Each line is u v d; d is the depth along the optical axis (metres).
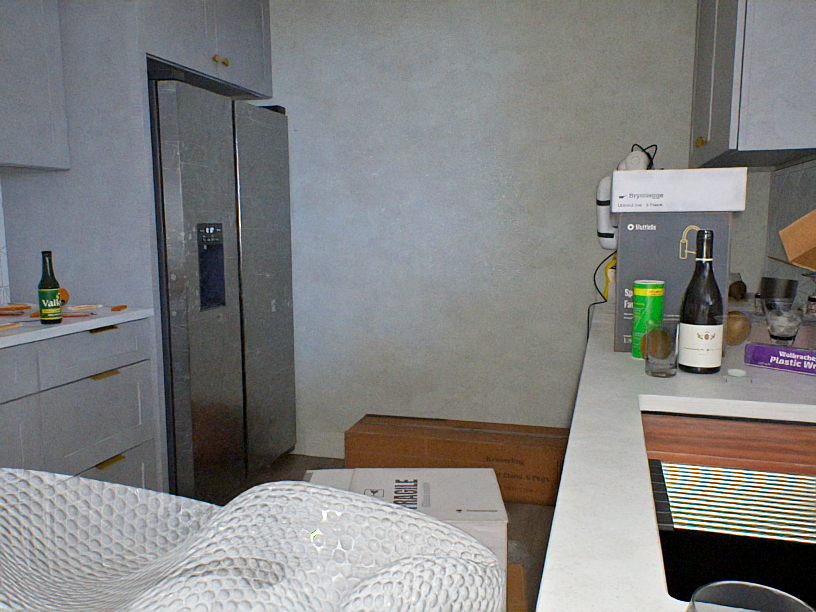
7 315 2.408
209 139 2.746
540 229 3.239
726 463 1.067
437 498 1.882
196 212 2.673
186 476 2.723
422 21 3.271
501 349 3.358
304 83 3.465
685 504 0.922
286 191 3.400
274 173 3.275
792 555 1.221
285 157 3.380
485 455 3.084
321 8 3.395
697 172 1.601
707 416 1.275
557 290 3.252
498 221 3.287
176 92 2.536
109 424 2.442
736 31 1.930
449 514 1.781
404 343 3.488
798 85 1.907
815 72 1.893
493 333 3.359
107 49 2.533
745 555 1.220
